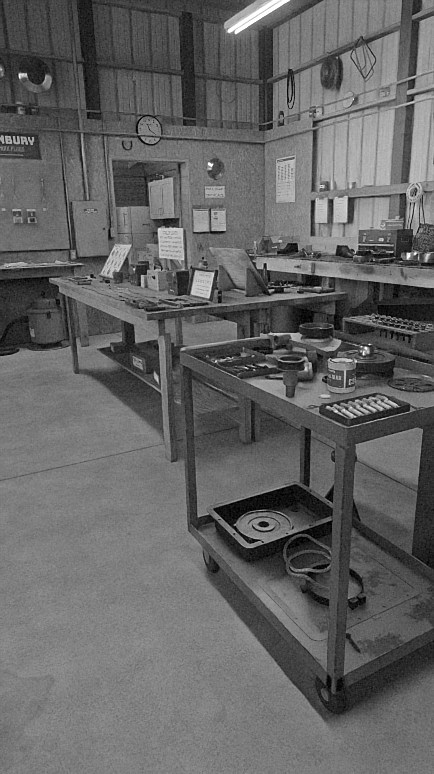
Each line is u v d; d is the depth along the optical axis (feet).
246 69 22.354
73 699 4.922
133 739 4.524
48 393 14.090
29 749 4.459
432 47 15.708
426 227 16.290
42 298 18.995
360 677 4.449
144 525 7.759
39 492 8.806
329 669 4.322
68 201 19.810
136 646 5.526
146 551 7.137
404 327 5.843
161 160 21.103
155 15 20.125
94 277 14.827
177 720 4.689
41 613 6.033
